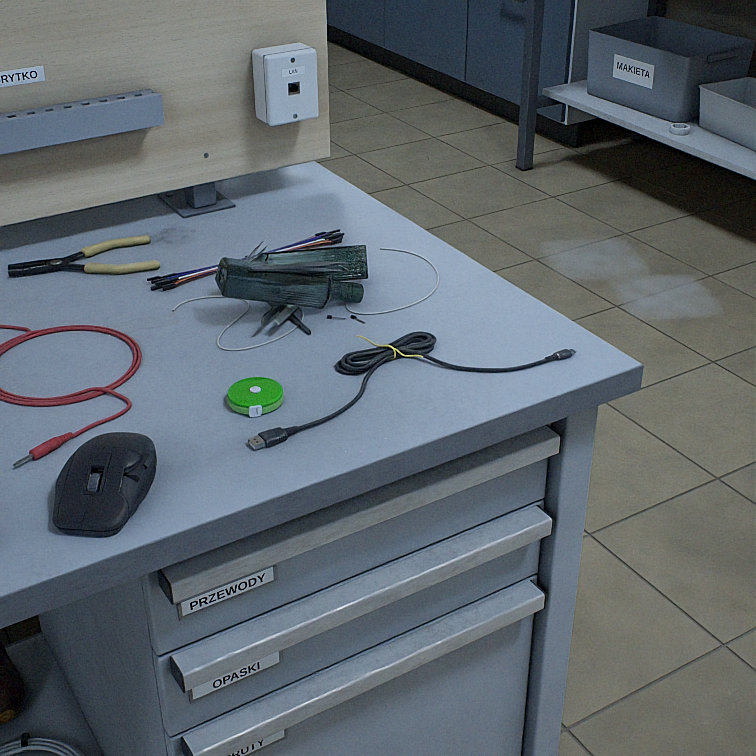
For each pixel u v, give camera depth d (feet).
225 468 2.970
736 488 7.098
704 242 10.334
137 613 3.157
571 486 3.651
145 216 4.443
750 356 8.528
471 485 3.331
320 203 4.548
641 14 12.179
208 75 4.190
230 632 3.188
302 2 4.259
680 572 6.416
